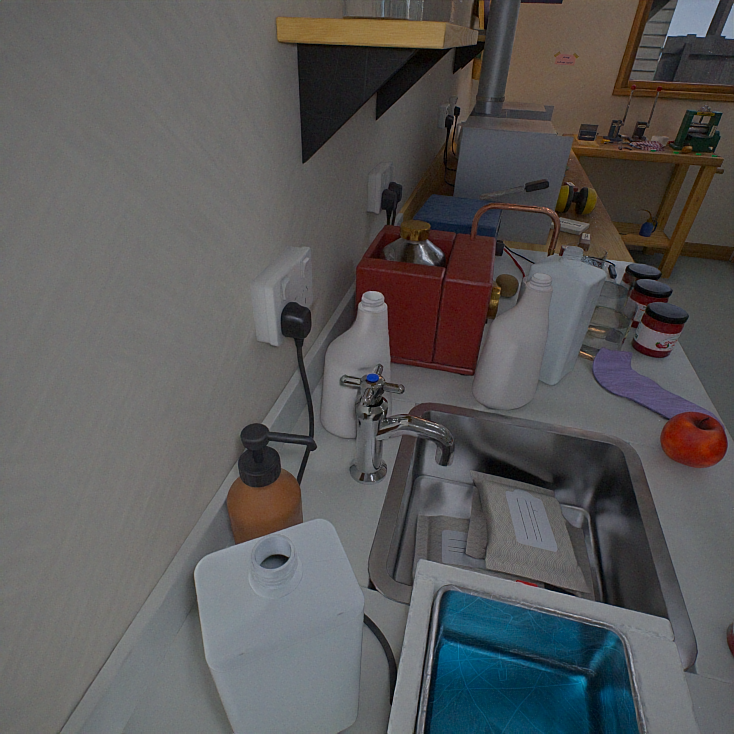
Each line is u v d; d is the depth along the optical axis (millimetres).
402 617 444
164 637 403
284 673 274
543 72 3276
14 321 236
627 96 3235
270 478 390
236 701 270
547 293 609
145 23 287
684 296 3102
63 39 236
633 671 274
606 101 3280
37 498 268
